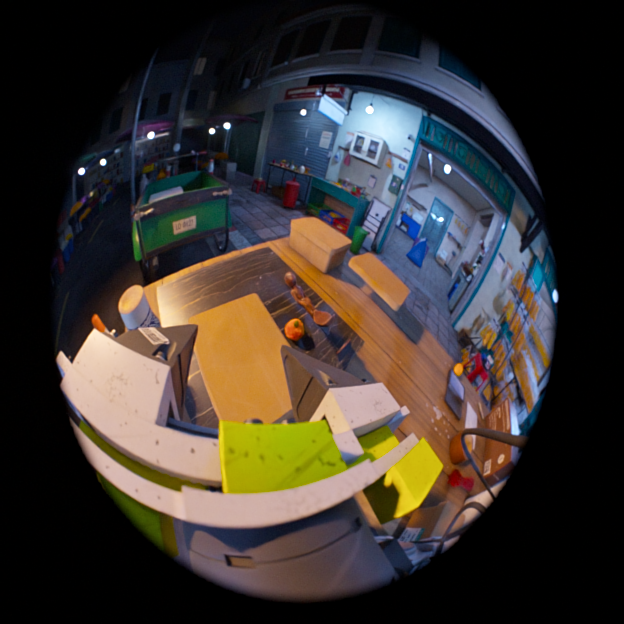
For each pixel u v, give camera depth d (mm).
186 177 1416
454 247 5046
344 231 3108
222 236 2080
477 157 965
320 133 3155
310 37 1448
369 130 2330
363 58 1343
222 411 160
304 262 590
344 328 429
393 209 2618
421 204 5564
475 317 1871
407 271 3145
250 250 555
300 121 3351
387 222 2857
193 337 84
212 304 364
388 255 3356
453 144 1247
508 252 1027
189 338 72
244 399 179
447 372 407
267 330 258
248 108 4354
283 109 3414
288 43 1879
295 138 3685
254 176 5338
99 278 866
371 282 462
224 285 415
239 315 261
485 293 1626
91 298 669
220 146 6871
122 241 1420
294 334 346
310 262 600
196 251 1729
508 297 1163
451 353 1750
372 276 467
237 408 169
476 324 1865
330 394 67
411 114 1572
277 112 3688
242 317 260
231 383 187
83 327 452
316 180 3037
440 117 1075
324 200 3720
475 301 1833
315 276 550
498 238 1171
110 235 1395
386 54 955
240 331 242
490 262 1399
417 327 527
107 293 854
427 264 4381
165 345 54
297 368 98
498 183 795
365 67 1439
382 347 419
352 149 2549
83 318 487
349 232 3025
